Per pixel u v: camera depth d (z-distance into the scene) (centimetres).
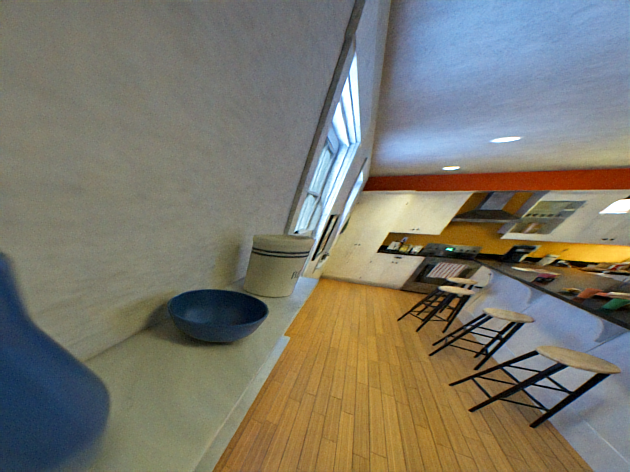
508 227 359.5
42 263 19.9
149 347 32.1
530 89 113.4
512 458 144.5
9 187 15.9
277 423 163.9
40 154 16.6
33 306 20.9
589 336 175.6
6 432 9.3
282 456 142.3
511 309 257.5
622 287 205.2
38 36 14.0
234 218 46.2
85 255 22.9
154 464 17.5
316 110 57.3
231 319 38.1
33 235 18.4
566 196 311.8
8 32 13.0
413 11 71.6
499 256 377.8
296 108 47.5
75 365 12.6
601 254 342.3
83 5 15.0
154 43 19.6
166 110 23.3
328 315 337.3
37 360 10.0
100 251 24.1
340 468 136.2
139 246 28.4
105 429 14.8
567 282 216.4
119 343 32.8
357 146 129.8
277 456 141.9
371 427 162.8
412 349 258.2
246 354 31.1
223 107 29.8
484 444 152.9
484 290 315.5
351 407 179.1
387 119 154.3
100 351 30.9
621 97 118.5
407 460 141.6
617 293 172.3
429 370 224.1
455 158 254.6
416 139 193.8
